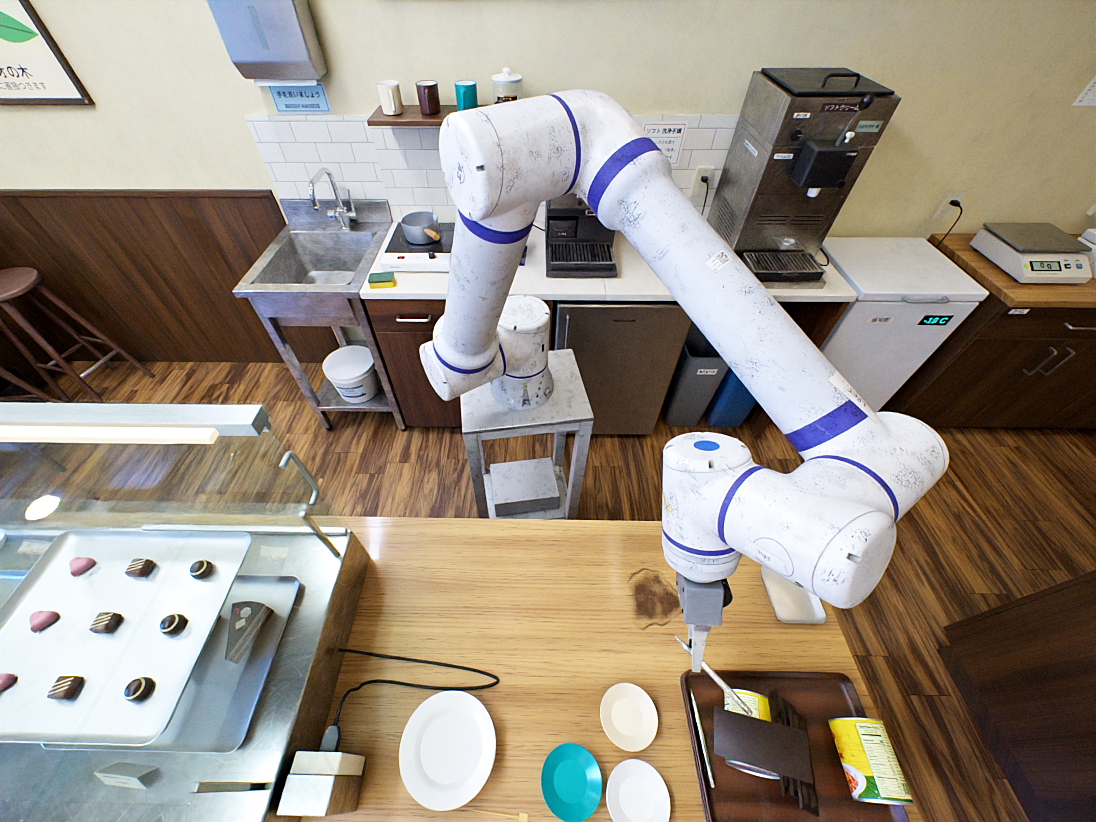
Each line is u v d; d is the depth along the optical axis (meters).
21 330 2.490
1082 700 1.201
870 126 1.365
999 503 2.043
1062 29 1.474
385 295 1.643
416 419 2.229
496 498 1.712
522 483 1.757
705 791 0.663
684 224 0.528
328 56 1.569
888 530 0.385
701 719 0.739
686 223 0.528
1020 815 1.336
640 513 2.021
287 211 1.979
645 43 1.524
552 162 0.539
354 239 1.978
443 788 0.680
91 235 2.098
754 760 0.639
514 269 0.723
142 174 1.891
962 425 2.239
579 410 1.285
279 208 1.989
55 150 1.825
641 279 1.682
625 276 1.697
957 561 1.861
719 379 2.062
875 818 0.656
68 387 2.592
